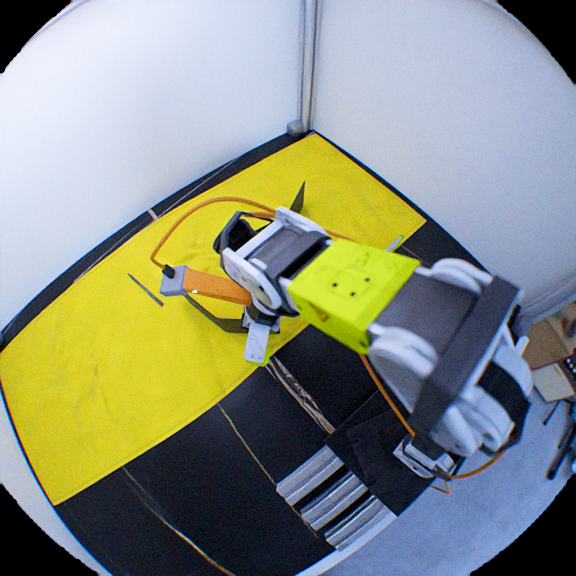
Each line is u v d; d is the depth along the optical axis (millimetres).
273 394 502
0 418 396
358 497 383
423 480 382
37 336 537
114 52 345
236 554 359
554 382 1068
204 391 502
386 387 461
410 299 164
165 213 688
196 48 447
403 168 658
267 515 400
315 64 626
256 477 433
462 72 372
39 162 392
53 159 413
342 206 691
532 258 477
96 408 475
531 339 1006
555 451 1021
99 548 319
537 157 352
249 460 447
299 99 734
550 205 378
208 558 351
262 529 387
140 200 655
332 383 510
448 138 499
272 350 538
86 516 359
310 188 718
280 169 750
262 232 295
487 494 1003
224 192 714
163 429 467
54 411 462
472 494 1021
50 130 367
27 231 463
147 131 530
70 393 484
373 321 164
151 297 582
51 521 289
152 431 464
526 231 460
